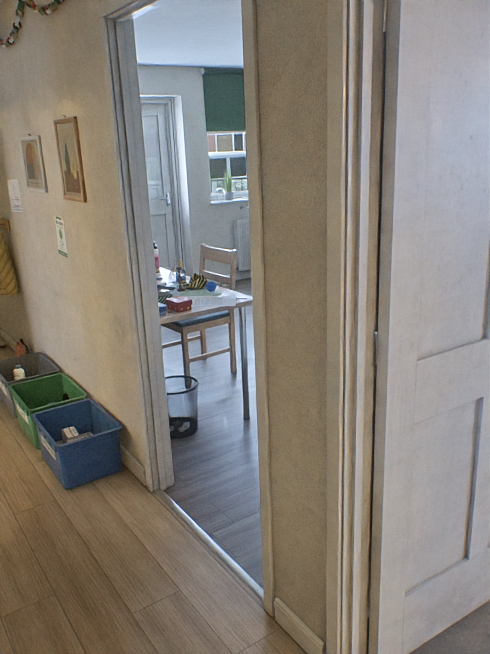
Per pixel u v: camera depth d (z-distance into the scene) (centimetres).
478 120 146.8
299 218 149.3
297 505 177.3
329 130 132.1
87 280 298.4
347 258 137.9
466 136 145.8
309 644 185.1
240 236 687.7
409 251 142.6
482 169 151.9
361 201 134.6
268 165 155.5
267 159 155.3
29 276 398.2
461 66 139.2
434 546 181.3
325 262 144.4
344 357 145.7
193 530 250.0
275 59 144.6
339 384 147.4
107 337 290.5
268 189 157.6
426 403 160.2
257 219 162.2
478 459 180.5
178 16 376.1
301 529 178.2
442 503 178.1
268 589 200.7
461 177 148.3
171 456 280.9
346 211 134.8
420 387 157.2
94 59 235.4
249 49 150.0
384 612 172.8
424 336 155.2
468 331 164.9
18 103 336.7
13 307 462.1
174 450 317.1
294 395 166.9
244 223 686.7
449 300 157.2
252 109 154.0
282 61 142.6
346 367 146.3
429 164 141.2
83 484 287.9
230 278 402.8
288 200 151.5
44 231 345.6
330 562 166.4
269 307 168.4
